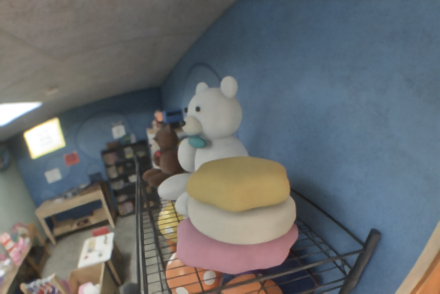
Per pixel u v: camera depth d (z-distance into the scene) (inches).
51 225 158.96
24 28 8.39
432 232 7.97
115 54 32.02
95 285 87.13
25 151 110.01
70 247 145.02
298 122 17.83
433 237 8.40
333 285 20.60
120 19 15.68
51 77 31.76
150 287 105.99
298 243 25.88
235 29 17.73
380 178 11.22
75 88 53.71
